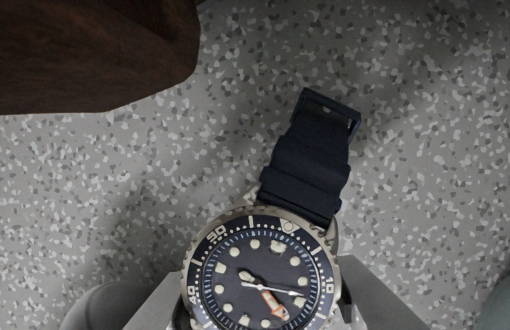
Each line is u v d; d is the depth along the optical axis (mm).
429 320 192
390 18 140
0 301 209
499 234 171
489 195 165
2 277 203
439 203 169
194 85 158
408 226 174
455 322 191
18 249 195
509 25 135
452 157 160
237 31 148
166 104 162
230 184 174
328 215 108
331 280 108
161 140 168
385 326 94
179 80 81
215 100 160
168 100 161
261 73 154
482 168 160
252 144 166
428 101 152
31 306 208
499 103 149
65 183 179
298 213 108
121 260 193
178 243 187
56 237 191
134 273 195
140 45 57
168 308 115
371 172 166
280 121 161
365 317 99
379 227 176
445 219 171
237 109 161
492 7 133
